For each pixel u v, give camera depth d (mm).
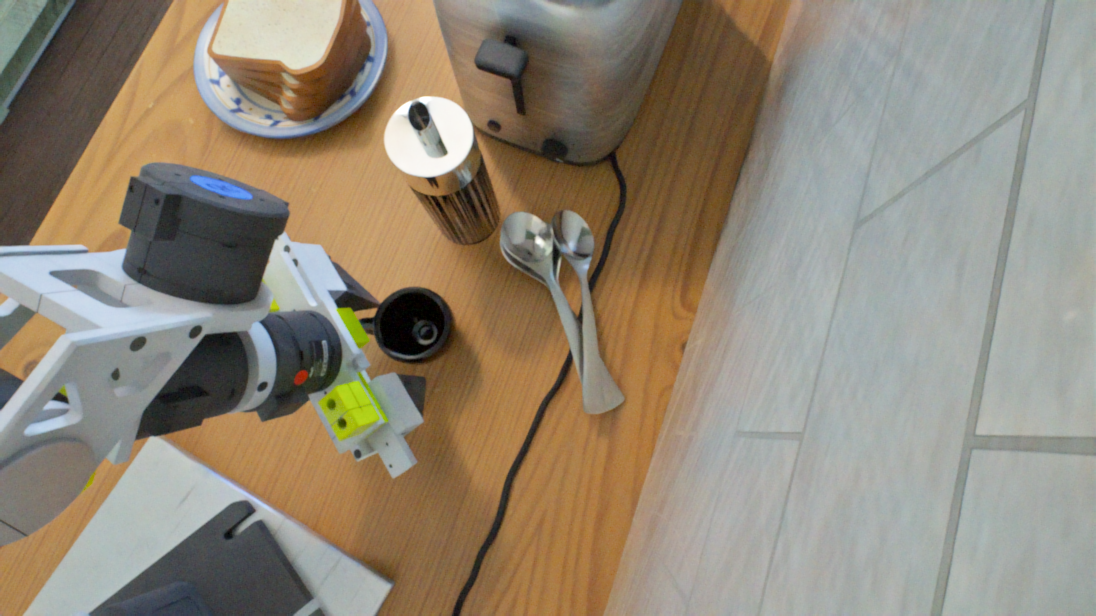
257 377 304
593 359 462
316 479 467
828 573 134
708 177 525
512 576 449
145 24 1631
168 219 233
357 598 436
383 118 542
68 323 207
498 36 381
